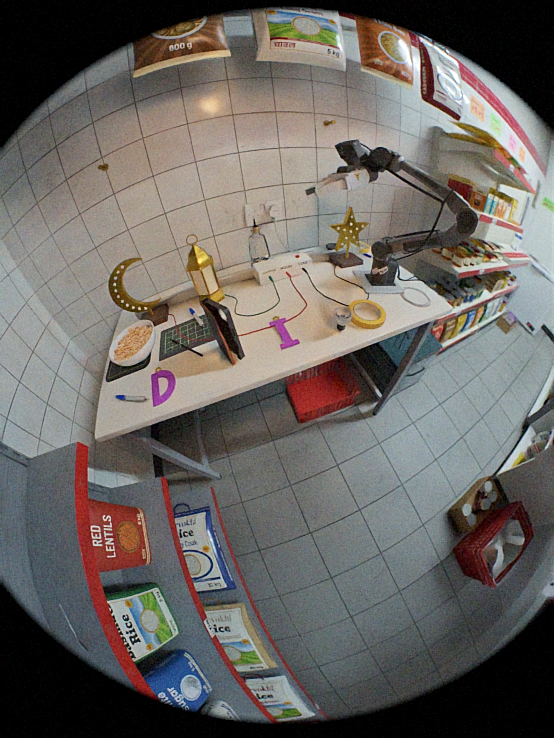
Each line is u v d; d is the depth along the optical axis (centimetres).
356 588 68.5
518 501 54.4
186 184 50.8
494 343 156.0
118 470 76.3
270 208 66.4
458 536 72.9
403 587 62.9
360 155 34.8
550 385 104.4
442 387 136.0
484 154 39.7
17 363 34.9
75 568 15.4
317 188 38.4
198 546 71.0
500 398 120.8
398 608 54.6
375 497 99.7
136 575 40.2
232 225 69.1
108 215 45.4
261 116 39.0
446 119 38.2
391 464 109.9
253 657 33.3
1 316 27.4
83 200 36.1
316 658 39.7
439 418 122.1
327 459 117.0
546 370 124.7
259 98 32.9
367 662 31.9
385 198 76.5
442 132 43.3
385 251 53.6
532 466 54.3
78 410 64.2
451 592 50.6
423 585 60.2
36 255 36.7
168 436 132.0
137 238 57.1
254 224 65.0
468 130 31.5
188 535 74.2
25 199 19.7
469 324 140.9
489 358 145.9
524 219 106.2
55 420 48.9
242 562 83.1
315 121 43.7
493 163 43.6
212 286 62.0
